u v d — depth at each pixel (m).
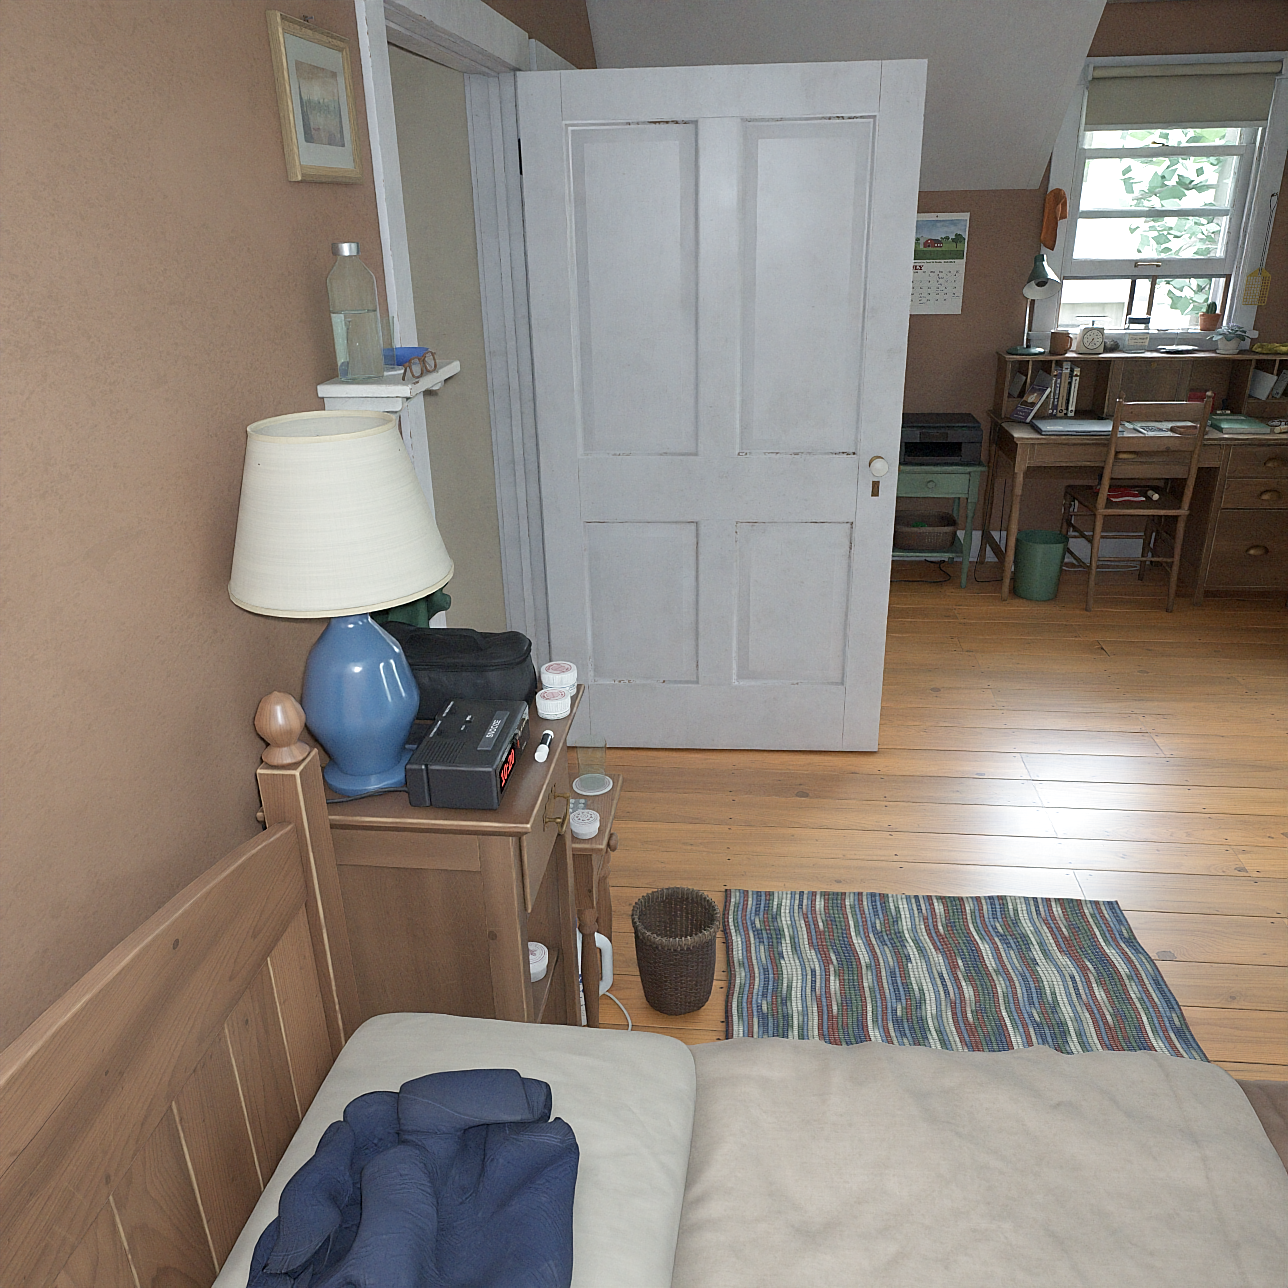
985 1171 1.151
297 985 1.278
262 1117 1.193
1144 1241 1.077
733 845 2.928
